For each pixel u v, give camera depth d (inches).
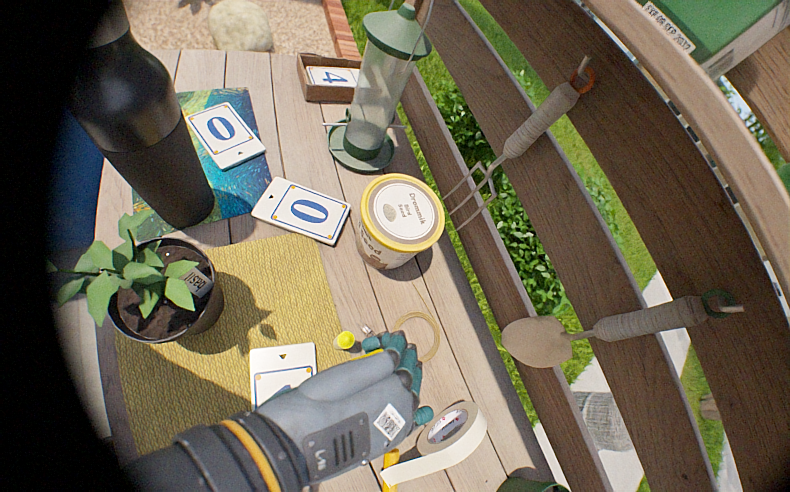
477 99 15.02
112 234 8.19
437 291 16.45
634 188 9.30
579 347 68.24
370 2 95.13
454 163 17.96
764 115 5.58
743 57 4.87
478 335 16.55
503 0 11.96
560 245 12.50
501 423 14.53
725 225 7.04
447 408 13.42
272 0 62.17
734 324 7.07
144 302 5.28
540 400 15.37
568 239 12.08
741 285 6.83
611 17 4.34
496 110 14.05
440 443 10.17
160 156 6.62
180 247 7.84
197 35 44.56
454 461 9.51
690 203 7.82
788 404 5.58
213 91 13.64
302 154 15.52
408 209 12.90
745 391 6.76
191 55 13.60
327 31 68.51
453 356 15.05
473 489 11.88
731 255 7.00
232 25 43.84
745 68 5.66
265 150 14.06
